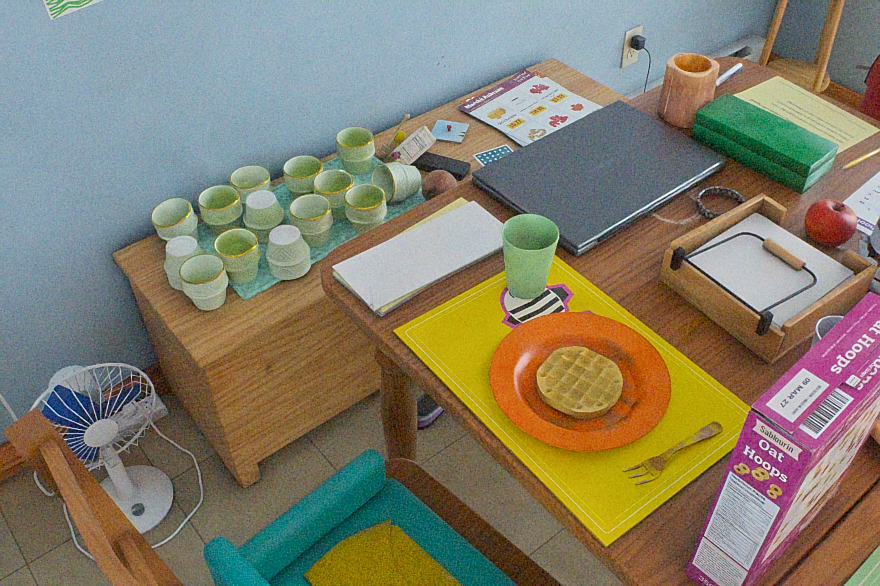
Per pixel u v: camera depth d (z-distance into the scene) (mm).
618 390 977
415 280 1130
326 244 1654
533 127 1932
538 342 1037
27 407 1755
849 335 702
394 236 1211
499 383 985
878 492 897
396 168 1694
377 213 1627
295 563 1091
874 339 699
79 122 1489
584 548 1677
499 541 1195
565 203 1226
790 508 698
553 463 927
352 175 1815
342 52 1780
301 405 1739
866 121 1416
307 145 1859
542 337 1041
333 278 1150
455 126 1942
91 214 1607
